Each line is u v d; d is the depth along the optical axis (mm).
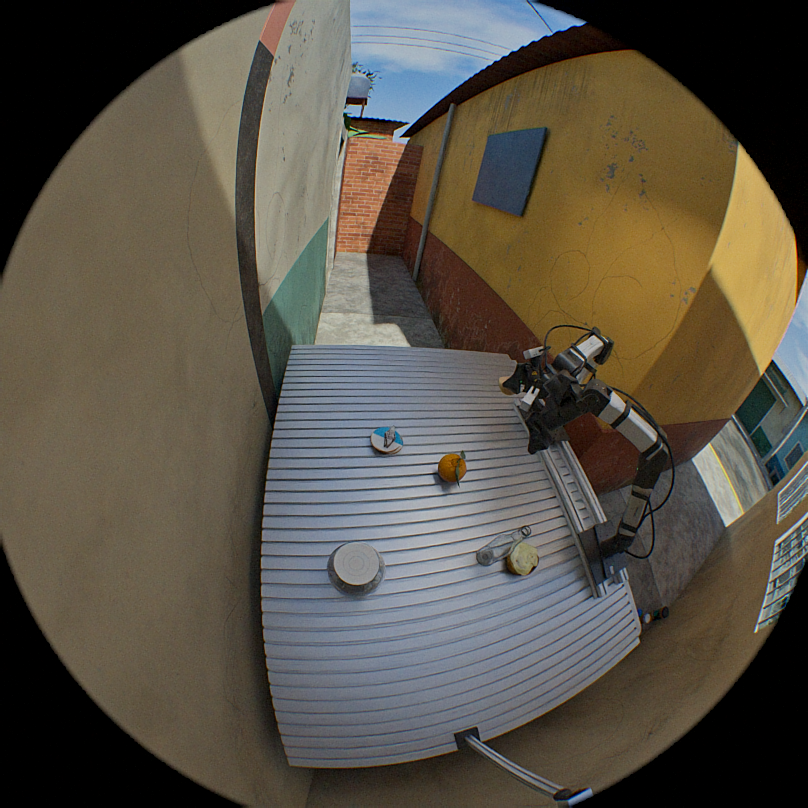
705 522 1685
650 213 551
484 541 717
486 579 637
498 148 1367
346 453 848
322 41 298
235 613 442
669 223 485
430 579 623
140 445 248
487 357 1385
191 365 397
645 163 449
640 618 1004
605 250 843
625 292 794
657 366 720
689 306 518
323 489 749
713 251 348
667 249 540
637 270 708
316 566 595
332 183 2216
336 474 791
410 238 4284
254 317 741
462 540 713
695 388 924
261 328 827
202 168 247
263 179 535
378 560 470
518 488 862
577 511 779
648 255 635
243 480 673
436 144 2745
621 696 440
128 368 220
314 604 526
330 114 1085
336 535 664
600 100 425
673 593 1155
